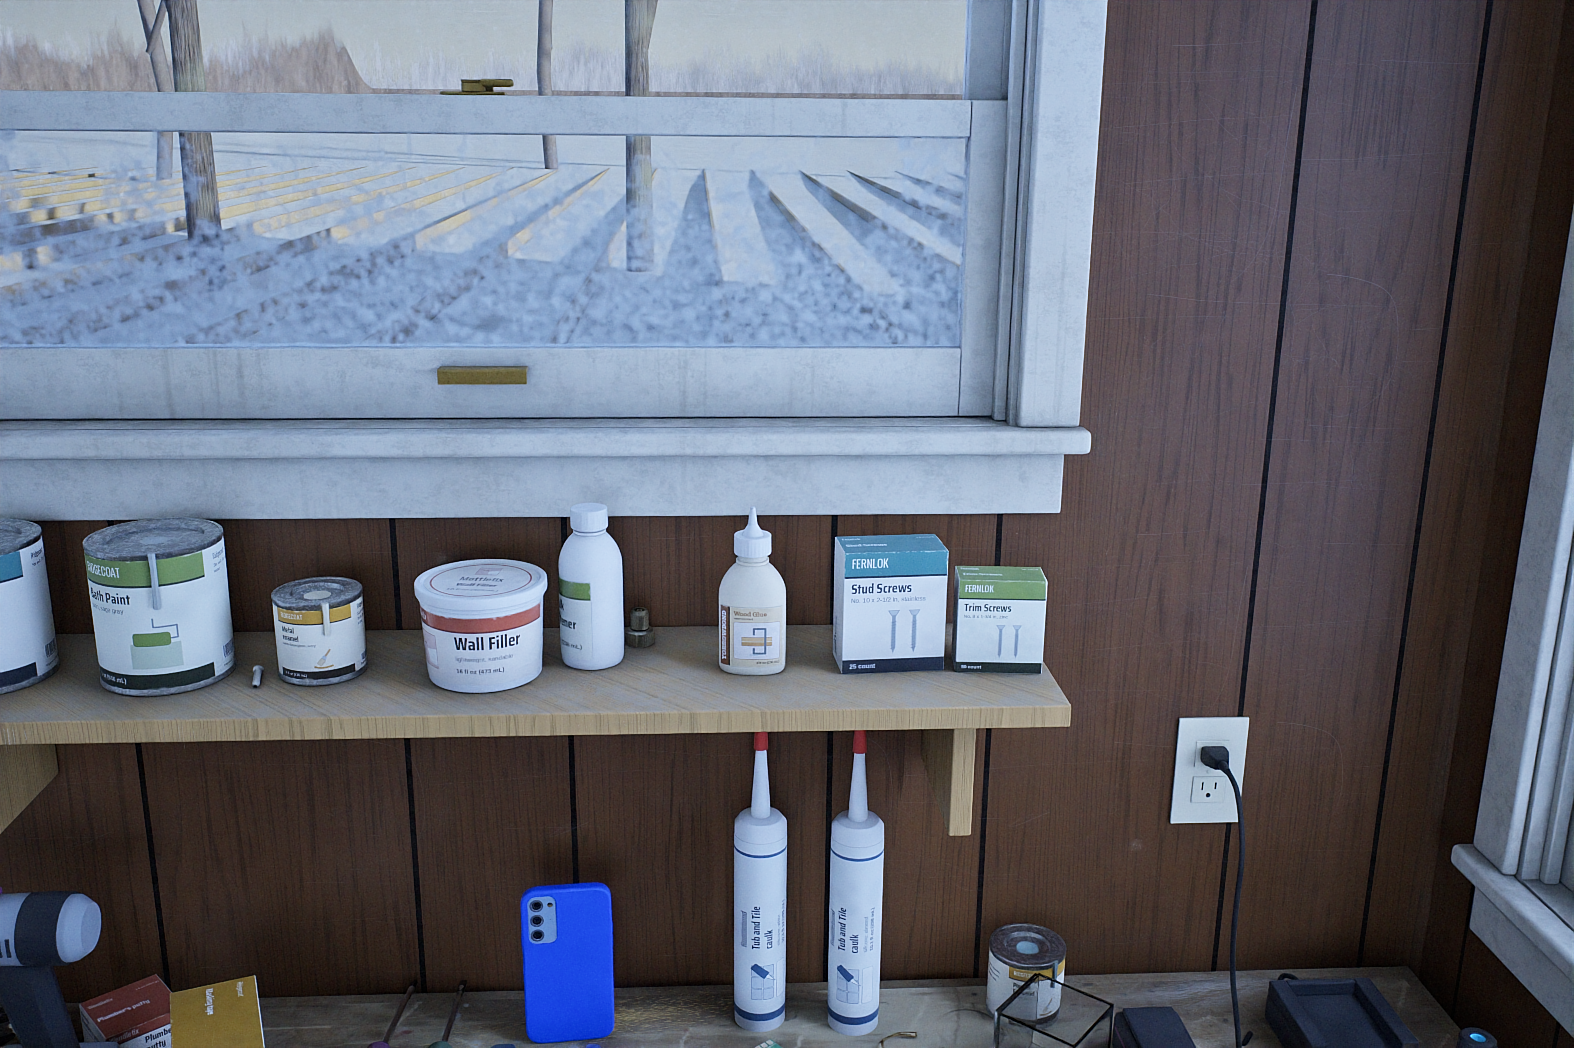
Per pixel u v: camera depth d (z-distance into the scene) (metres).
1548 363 1.263
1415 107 1.251
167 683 1.168
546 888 1.297
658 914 1.423
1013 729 1.392
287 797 1.365
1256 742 1.411
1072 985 1.435
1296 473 1.337
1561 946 1.207
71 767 1.343
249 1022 1.188
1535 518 1.261
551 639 1.302
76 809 1.355
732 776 1.387
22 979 1.162
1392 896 1.469
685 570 1.327
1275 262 1.282
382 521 1.297
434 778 1.369
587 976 1.323
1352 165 1.262
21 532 1.193
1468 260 1.292
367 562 1.306
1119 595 1.360
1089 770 1.409
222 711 1.141
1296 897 1.462
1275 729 1.409
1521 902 1.272
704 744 1.376
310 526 1.294
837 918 1.328
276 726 1.132
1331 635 1.385
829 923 1.345
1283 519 1.349
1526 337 1.296
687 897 1.420
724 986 1.428
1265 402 1.317
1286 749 1.416
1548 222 1.261
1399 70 1.242
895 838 1.416
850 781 1.396
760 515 1.317
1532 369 1.287
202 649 1.180
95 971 1.403
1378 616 1.382
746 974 1.344
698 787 1.388
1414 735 1.420
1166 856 1.440
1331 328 1.301
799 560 1.331
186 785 1.355
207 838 1.372
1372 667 1.397
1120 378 1.302
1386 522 1.356
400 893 1.400
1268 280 1.286
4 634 1.161
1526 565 1.275
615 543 1.228
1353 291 1.293
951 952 1.456
